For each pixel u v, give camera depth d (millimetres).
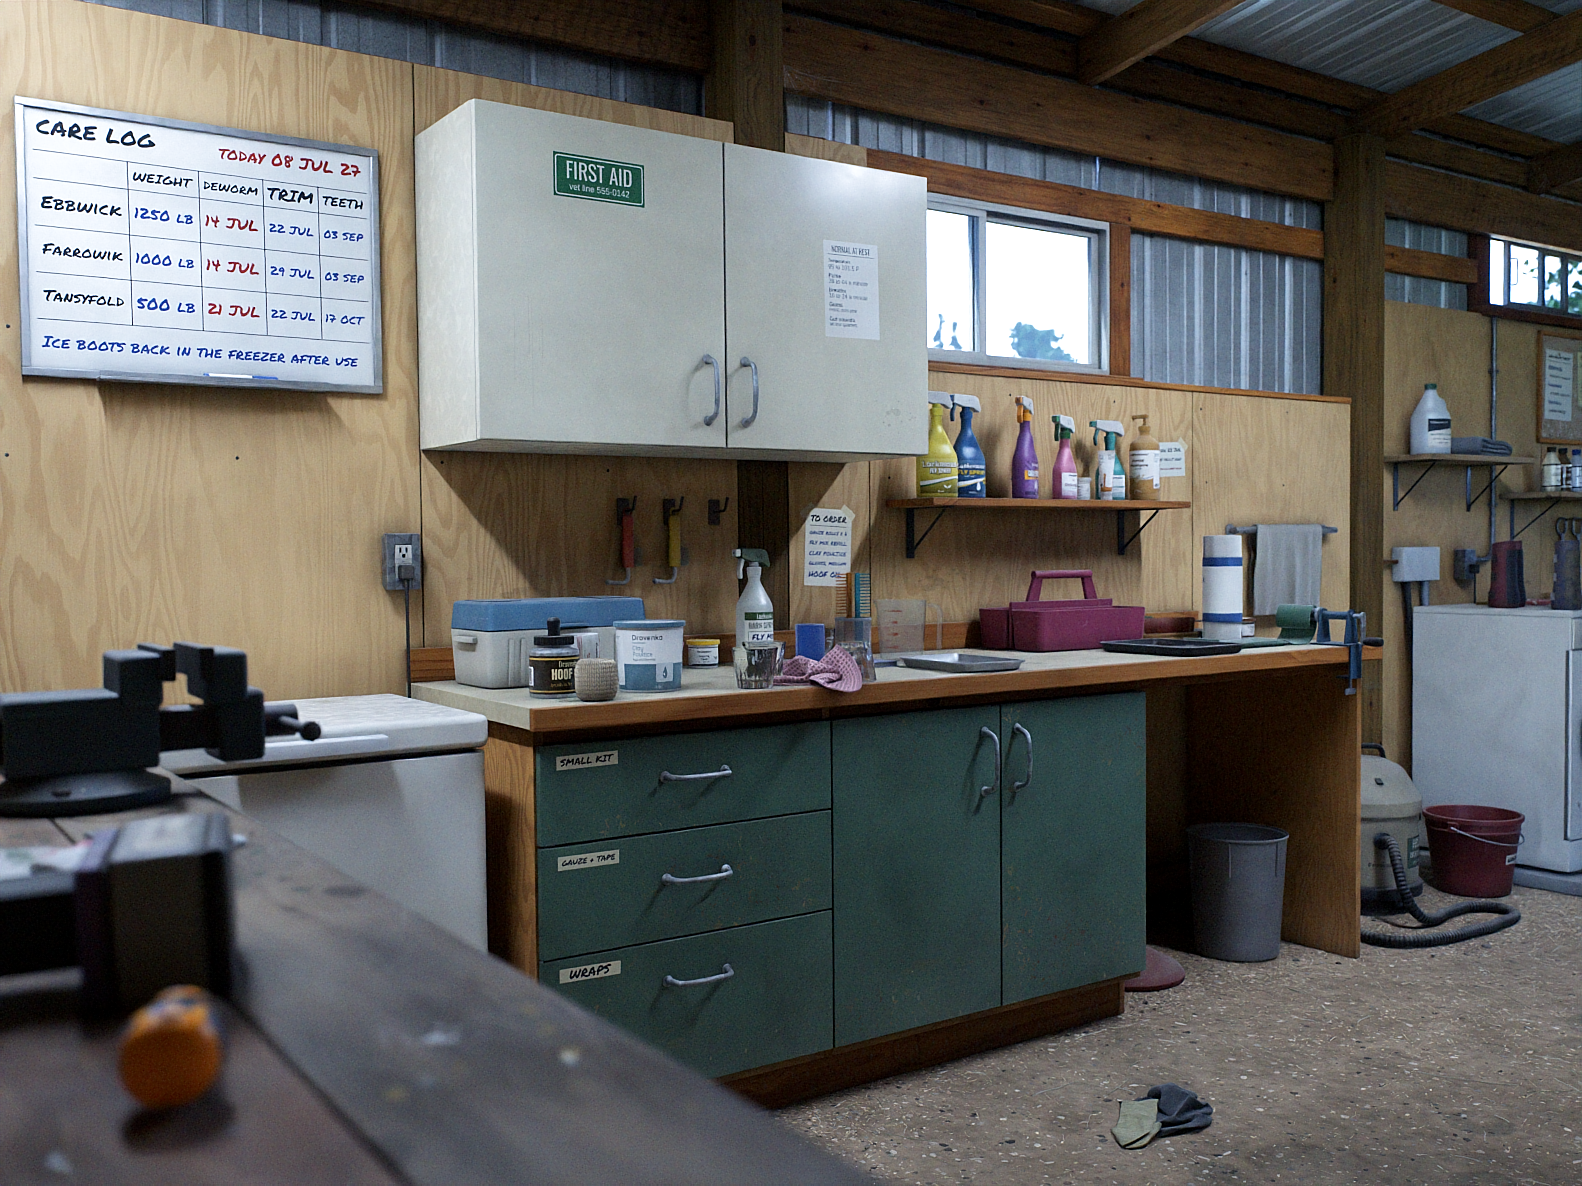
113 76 2660
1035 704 3187
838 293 3205
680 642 2766
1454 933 4054
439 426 2908
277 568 2847
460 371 2809
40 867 949
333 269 2885
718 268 3029
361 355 2921
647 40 3395
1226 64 4499
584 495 3219
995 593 3919
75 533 2642
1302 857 4038
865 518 3663
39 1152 540
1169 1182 2556
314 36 3039
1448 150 5315
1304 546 4591
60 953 714
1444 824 4593
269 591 2839
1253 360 4785
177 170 2717
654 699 2616
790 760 2820
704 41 3482
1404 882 4189
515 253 2773
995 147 4118
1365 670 4870
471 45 3236
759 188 3082
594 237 2866
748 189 3066
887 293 3283
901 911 2986
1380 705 4923
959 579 3845
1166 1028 3368
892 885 2971
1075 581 4089
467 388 2782
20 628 2595
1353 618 3790
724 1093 591
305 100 2856
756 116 3449
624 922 2622
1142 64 4393
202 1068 567
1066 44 4211
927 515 3778
